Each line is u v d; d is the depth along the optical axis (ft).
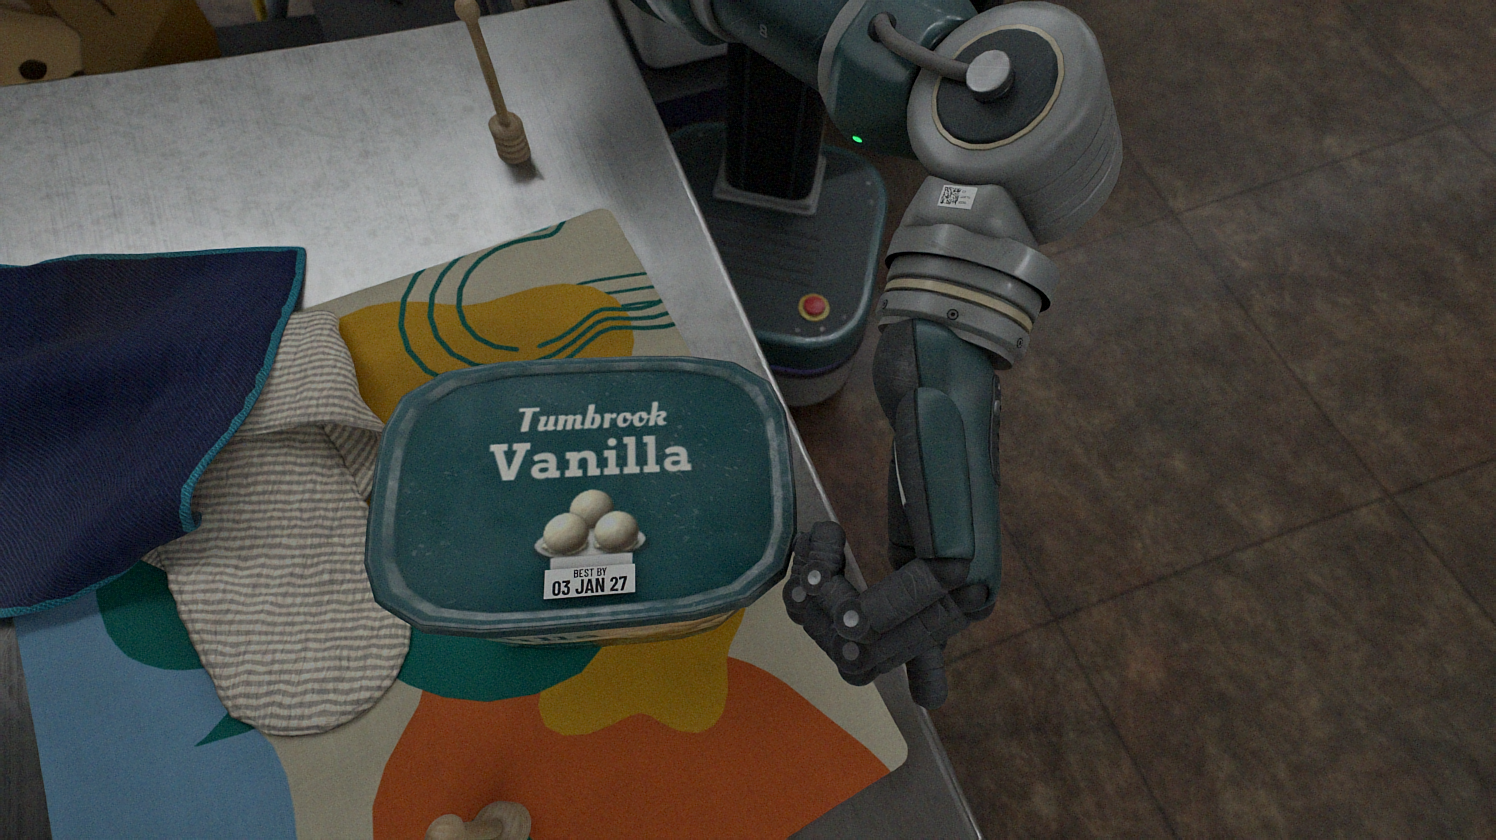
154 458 1.434
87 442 1.506
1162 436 5.008
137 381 1.505
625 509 1.152
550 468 1.169
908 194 5.640
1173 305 5.396
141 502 1.376
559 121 1.909
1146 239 5.599
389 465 1.148
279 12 4.752
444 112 1.893
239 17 5.817
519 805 1.312
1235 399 5.142
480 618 1.073
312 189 1.785
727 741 1.388
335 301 1.675
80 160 1.771
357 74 1.916
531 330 1.678
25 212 1.714
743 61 3.755
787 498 1.164
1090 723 4.314
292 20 4.768
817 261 4.412
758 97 3.911
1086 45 0.996
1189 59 6.272
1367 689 4.494
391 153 1.837
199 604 1.385
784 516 1.153
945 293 1.030
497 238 1.770
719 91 4.962
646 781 1.358
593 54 1.996
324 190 1.786
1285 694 4.450
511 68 1.960
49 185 1.742
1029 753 4.234
